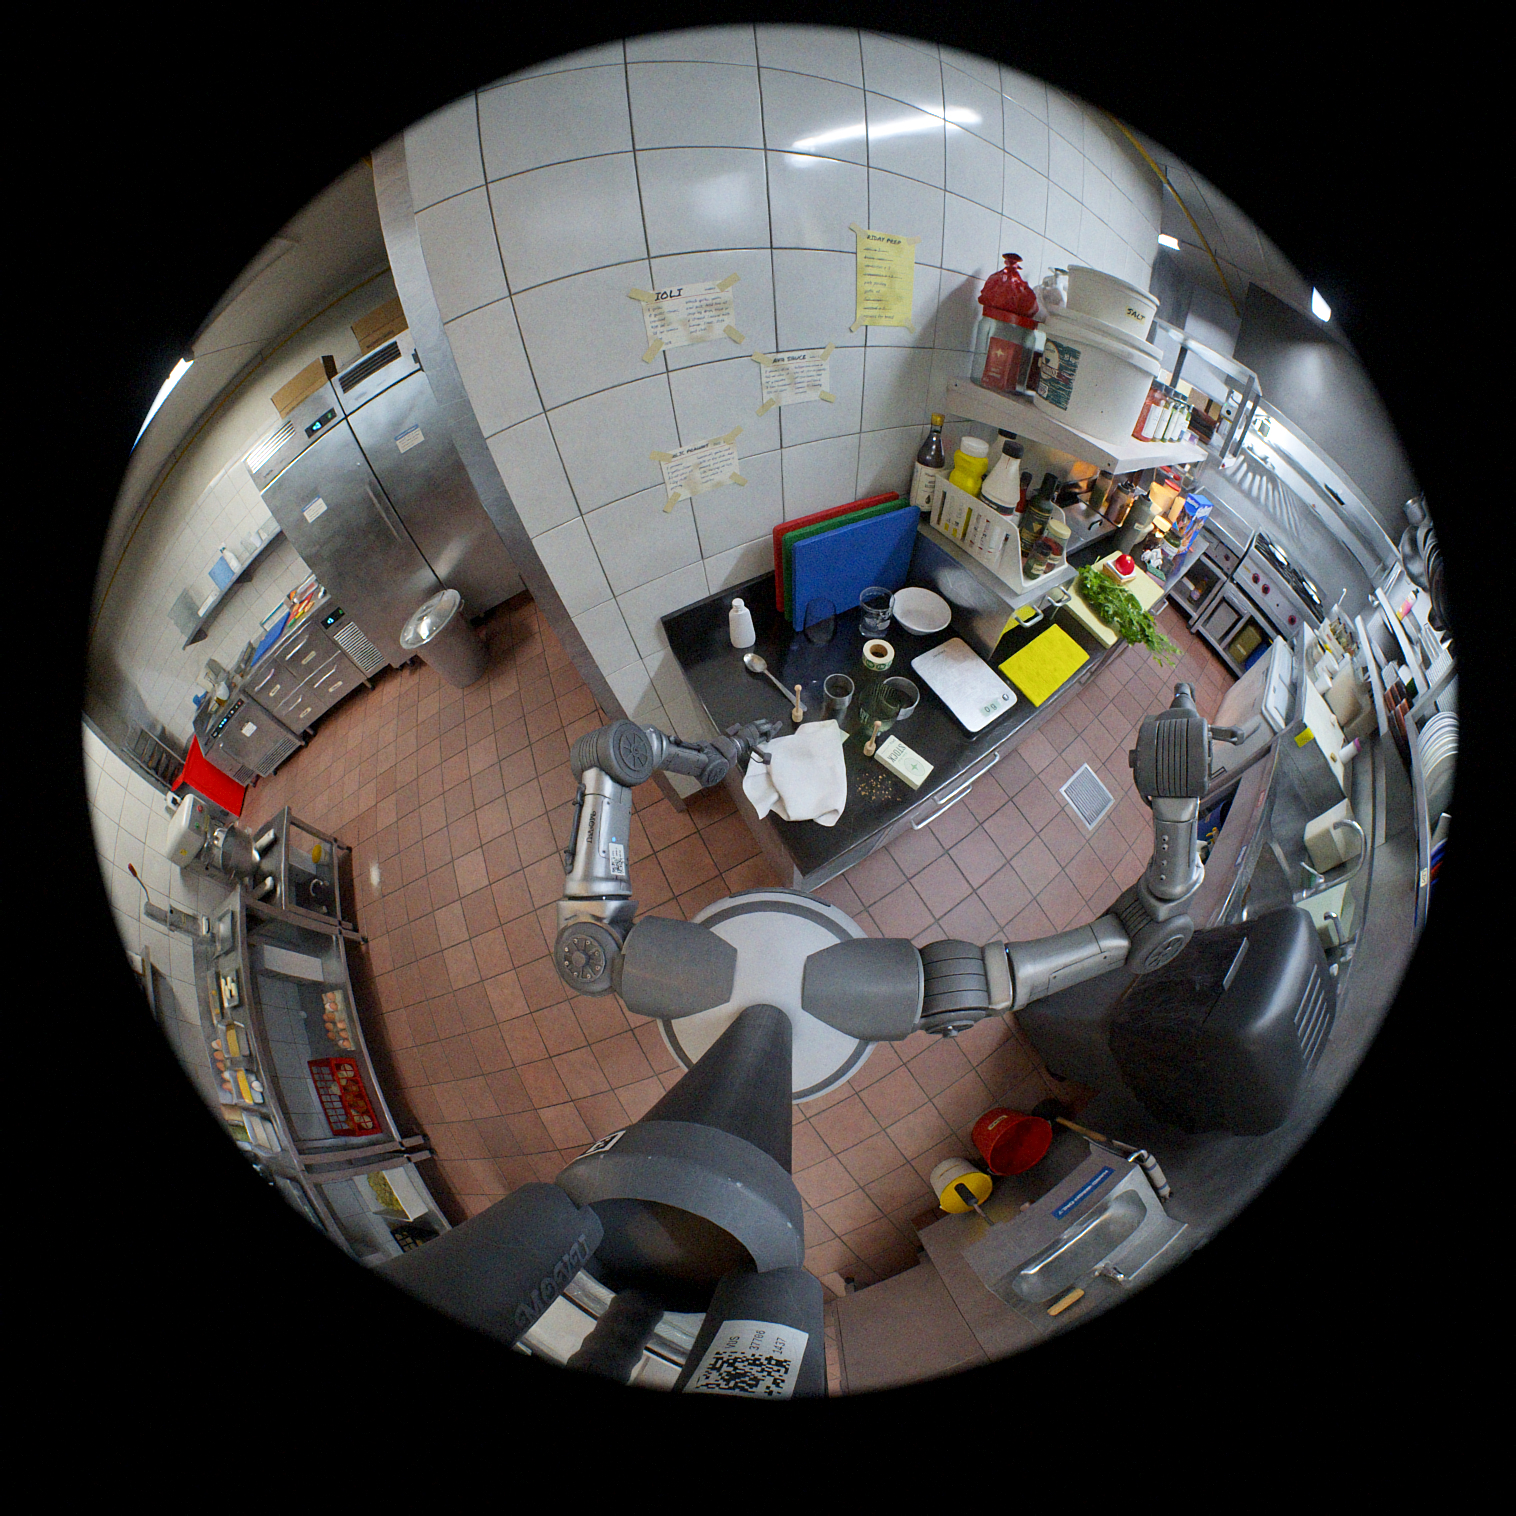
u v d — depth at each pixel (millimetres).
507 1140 868
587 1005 1273
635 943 346
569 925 365
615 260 319
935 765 787
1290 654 1144
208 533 782
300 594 1611
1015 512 818
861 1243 640
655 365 489
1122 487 1154
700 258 365
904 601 987
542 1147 882
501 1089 1015
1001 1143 840
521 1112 968
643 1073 1129
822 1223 726
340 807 1726
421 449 1375
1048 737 1802
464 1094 961
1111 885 1371
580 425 510
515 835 1667
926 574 976
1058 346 471
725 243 355
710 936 363
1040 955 307
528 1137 899
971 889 1463
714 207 294
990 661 920
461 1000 1222
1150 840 1443
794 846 719
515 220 196
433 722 2044
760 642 978
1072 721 1838
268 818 1638
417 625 1756
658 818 1705
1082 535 1182
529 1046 1150
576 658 861
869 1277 502
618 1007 1276
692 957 338
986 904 1421
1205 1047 293
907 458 886
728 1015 307
